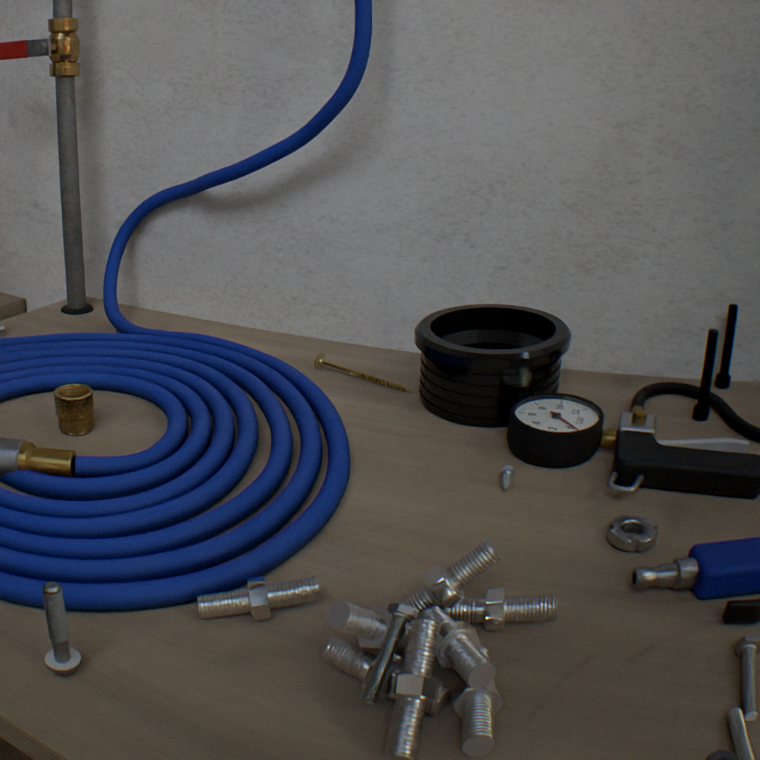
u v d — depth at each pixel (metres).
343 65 0.627
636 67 0.483
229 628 0.273
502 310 0.526
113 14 0.775
